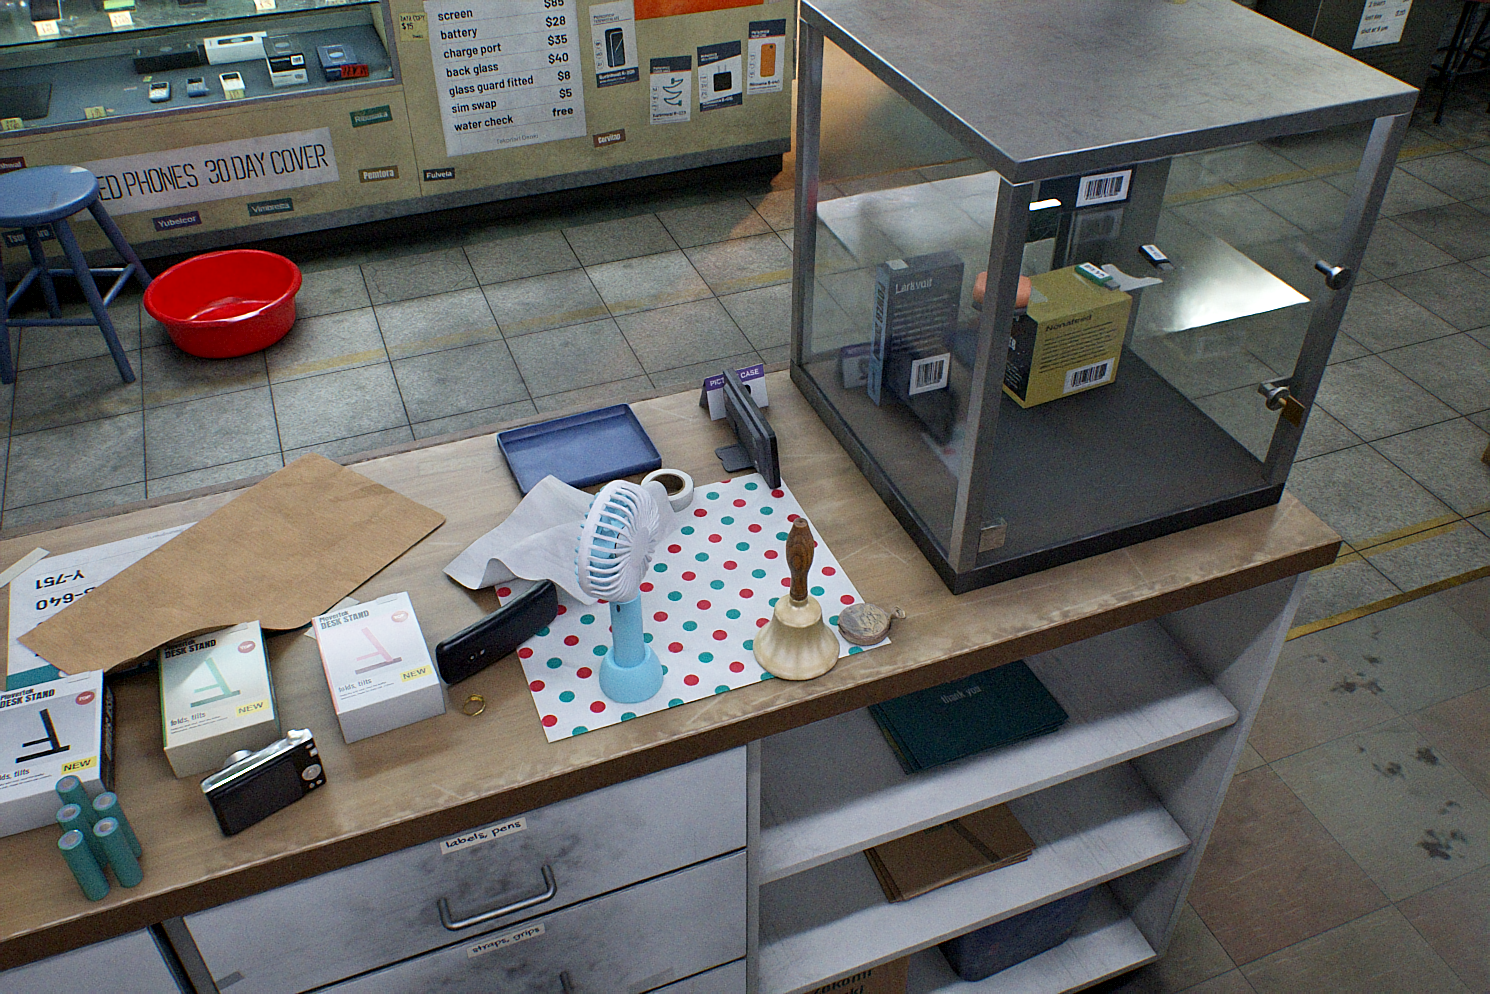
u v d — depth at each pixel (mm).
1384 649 2475
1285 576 1331
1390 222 3883
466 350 3316
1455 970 1944
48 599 1257
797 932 1595
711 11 3717
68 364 3264
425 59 3497
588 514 1025
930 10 1243
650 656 1146
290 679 1174
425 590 1268
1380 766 2251
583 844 1166
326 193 3616
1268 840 2130
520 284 3585
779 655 1173
